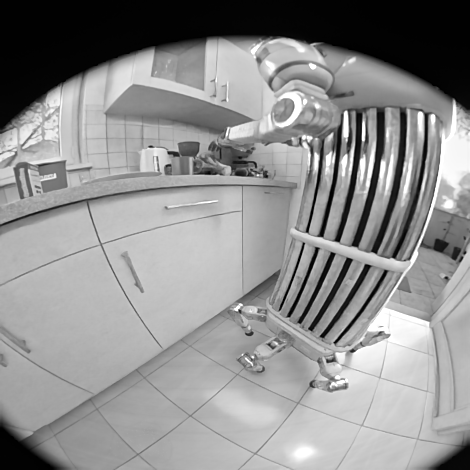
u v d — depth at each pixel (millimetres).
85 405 460
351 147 248
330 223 384
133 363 608
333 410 524
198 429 465
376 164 248
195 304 802
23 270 238
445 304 822
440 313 802
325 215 392
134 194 395
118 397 544
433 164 170
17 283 231
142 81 250
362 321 443
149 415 494
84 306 398
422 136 142
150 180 376
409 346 774
